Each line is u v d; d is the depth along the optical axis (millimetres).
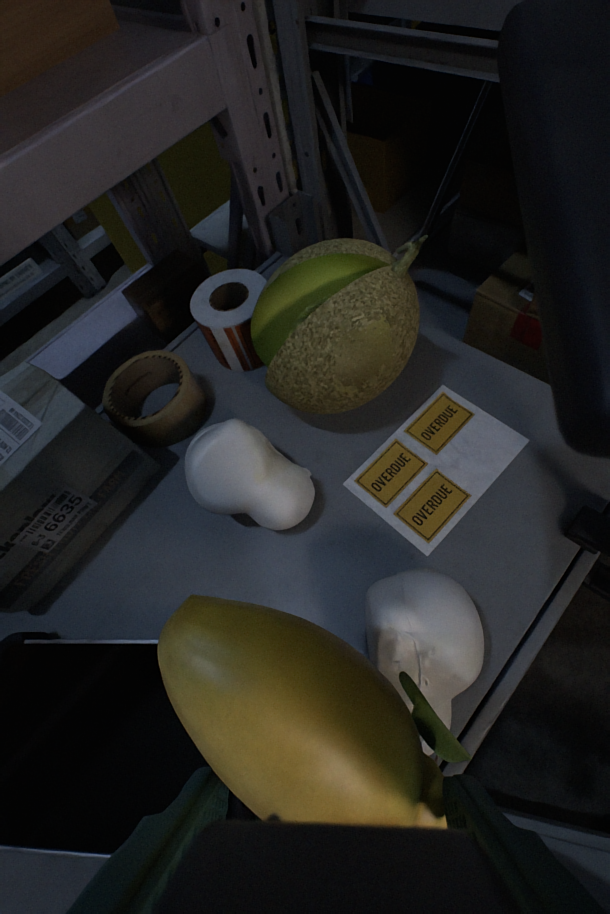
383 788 113
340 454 396
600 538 314
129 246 1540
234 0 362
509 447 373
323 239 567
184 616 126
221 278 428
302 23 369
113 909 72
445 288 779
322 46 382
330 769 110
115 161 363
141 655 305
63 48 384
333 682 121
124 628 351
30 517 317
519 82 84
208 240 960
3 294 1753
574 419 52
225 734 111
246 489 325
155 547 381
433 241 843
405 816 115
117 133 352
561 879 81
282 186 520
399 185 893
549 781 934
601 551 314
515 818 762
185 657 118
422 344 442
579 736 963
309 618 333
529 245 71
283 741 110
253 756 109
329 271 310
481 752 976
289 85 419
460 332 726
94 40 397
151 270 640
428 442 386
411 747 123
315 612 334
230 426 325
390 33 341
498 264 758
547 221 64
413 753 123
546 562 325
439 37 314
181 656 118
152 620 350
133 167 377
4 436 307
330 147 471
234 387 453
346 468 389
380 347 304
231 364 450
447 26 990
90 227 1888
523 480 358
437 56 331
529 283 566
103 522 388
